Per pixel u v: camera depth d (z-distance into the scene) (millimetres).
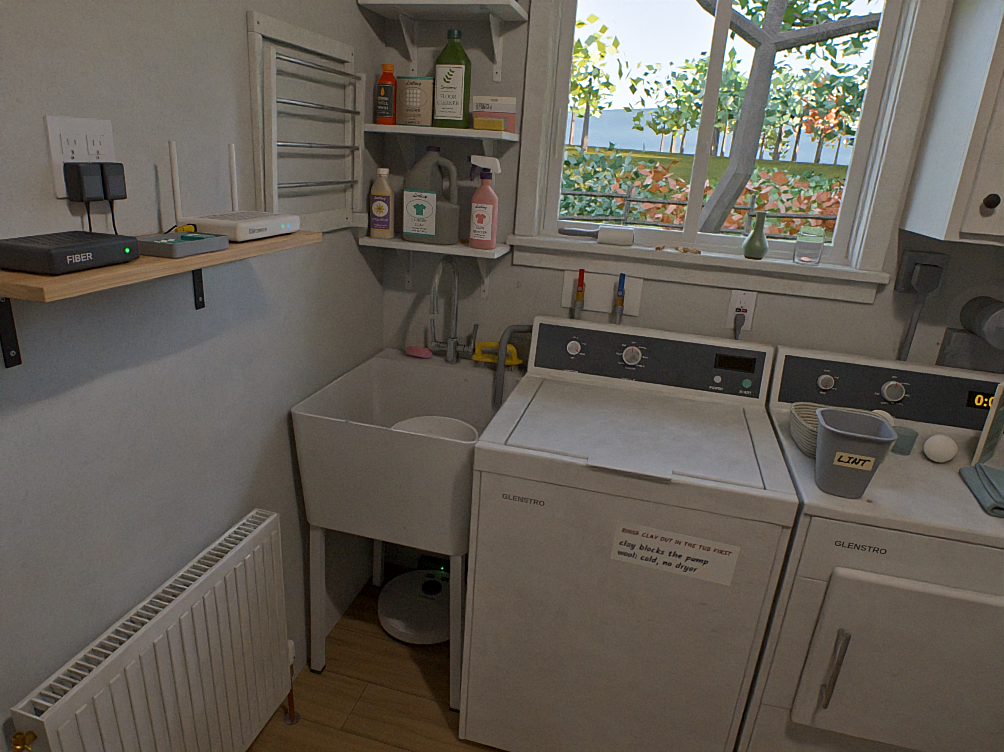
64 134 919
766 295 1811
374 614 2182
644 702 1508
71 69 920
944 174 1425
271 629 1516
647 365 1826
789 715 1416
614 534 1390
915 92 1555
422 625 2038
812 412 1566
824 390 1719
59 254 745
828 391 1717
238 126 1300
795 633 1350
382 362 2061
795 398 1738
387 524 1651
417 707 1825
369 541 2313
